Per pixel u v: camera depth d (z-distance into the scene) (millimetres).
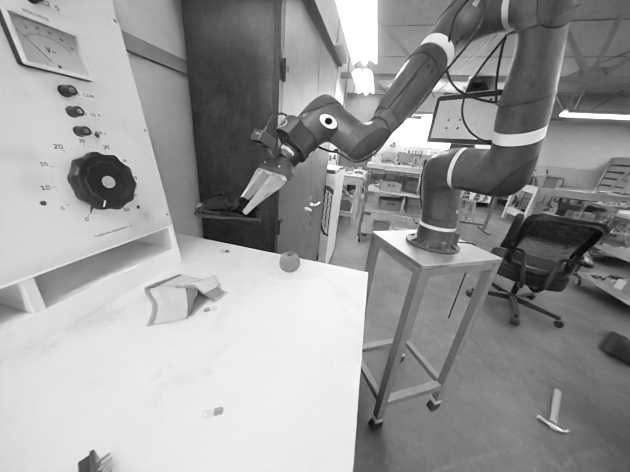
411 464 1029
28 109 391
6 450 280
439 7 2884
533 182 5009
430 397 1236
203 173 1004
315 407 352
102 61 490
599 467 1091
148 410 330
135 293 557
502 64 4411
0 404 323
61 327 444
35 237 405
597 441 1192
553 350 1741
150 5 738
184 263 702
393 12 3069
